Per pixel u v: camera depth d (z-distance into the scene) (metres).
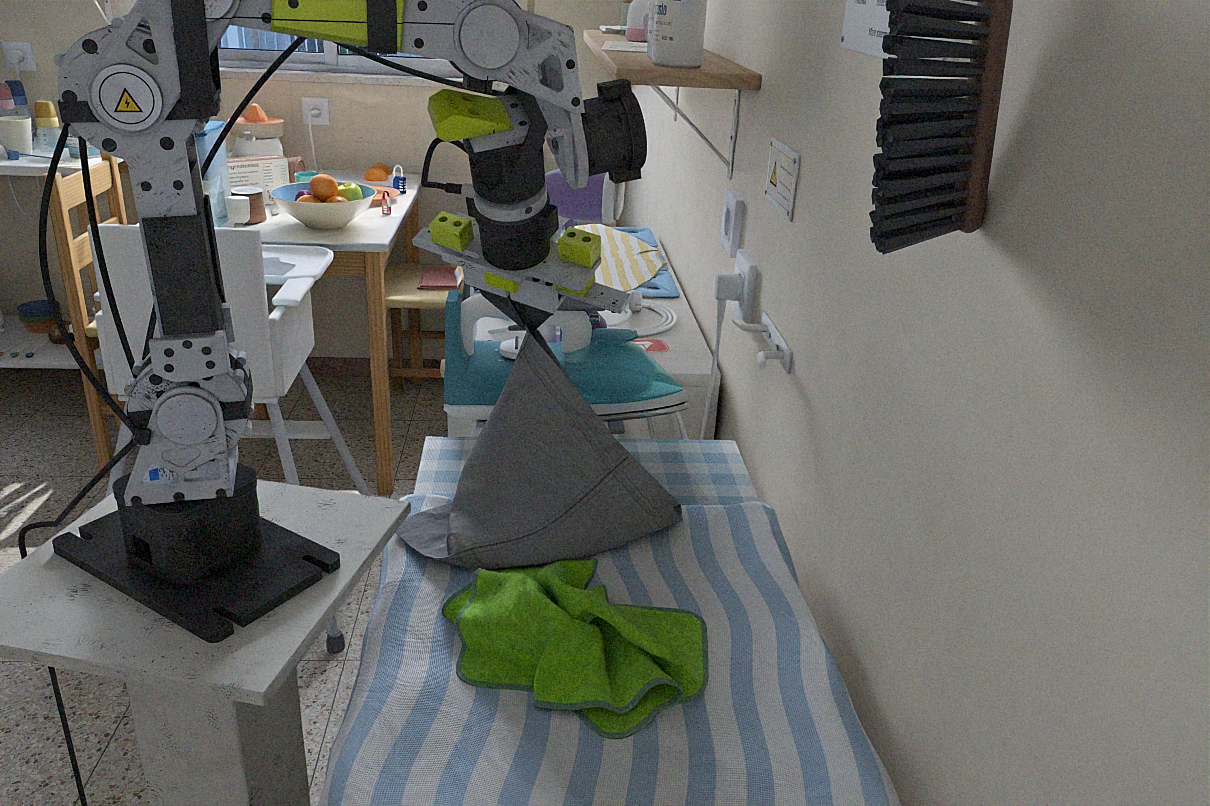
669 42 1.236
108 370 1.913
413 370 2.953
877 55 0.806
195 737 0.804
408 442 2.991
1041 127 0.550
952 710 0.652
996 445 0.597
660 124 2.182
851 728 0.688
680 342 1.506
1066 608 0.517
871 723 0.802
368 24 0.625
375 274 2.423
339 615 2.185
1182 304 0.429
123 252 1.812
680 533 0.930
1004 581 0.584
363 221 2.551
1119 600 0.471
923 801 0.696
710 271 1.550
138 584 0.737
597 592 0.747
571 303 1.127
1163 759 0.437
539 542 0.865
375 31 0.628
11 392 3.186
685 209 1.810
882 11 0.796
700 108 1.667
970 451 0.631
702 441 1.120
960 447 0.646
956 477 0.651
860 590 0.834
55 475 2.701
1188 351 0.425
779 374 1.114
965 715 0.632
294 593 0.748
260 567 0.765
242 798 0.823
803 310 1.021
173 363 0.681
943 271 0.677
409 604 0.800
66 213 2.406
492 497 0.903
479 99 0.696
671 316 1.599
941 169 0.615
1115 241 0.479
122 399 1.941
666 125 2.085
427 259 3.297
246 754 0.811
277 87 3.033
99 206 3.150
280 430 1.993
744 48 1.327
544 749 0.664
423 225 3.247
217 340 0.683
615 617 0.717
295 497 0.886
